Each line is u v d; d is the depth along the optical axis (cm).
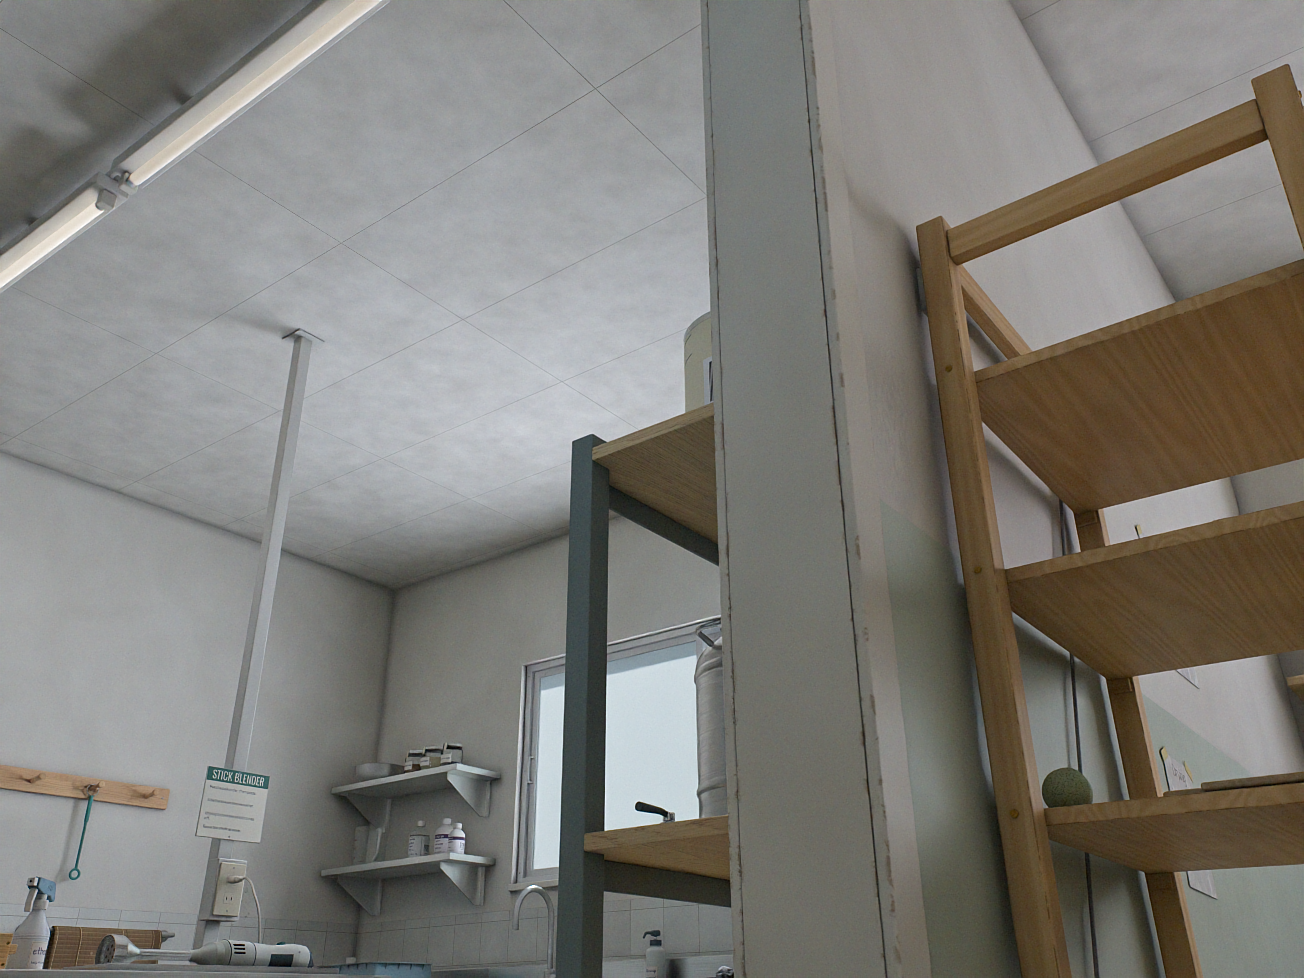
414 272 313.5
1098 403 127.2
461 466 423.1
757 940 86.4
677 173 277.7
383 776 474.5
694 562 432.9
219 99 245.4
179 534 458.4
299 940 453.5
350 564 512.7
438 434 399.9
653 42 240.9
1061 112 250.4
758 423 104.6
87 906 392.3
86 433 397.6
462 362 356.3
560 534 483.2
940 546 112.1
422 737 494.6
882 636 92.1
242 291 321.3
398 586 539.1
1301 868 232.3
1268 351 117.7
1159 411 129.0
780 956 84.8
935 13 174.6
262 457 415.1
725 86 124.9
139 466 421.1
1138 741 140.6
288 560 498.3
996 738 104.2
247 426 393.6
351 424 392.7
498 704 472.4
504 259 308.3
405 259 308.1
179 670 442.4
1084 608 119.5
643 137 266.4
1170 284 322.3
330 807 481.8
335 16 223.4
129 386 368.7
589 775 118.1
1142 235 302.0
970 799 100.5
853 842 84.3
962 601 113.0
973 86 183.3
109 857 402.4
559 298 325.1
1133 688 143.1
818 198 110.0
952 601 110.6
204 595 460.0
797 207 111.4
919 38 162.1
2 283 299.7
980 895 96.4
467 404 380.5
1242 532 101.1
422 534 481.9
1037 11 235.1
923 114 152.8
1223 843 111.7
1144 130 266.7
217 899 266.8
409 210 289.7
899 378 116.3
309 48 228.2
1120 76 251.5
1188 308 111.0
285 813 463.5
